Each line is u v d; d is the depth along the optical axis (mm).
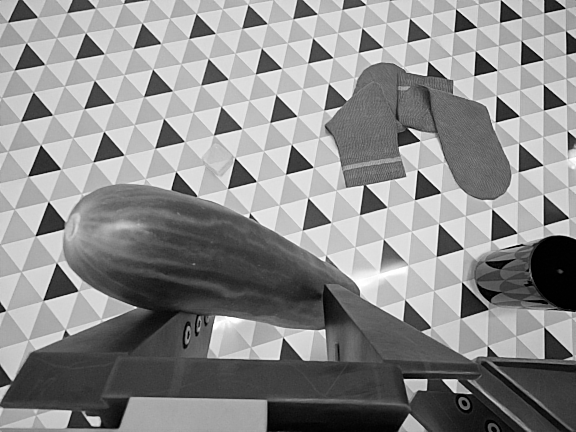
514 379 131
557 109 522
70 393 63
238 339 414
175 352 100
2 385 387
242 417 57
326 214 459
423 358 72
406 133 496
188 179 459
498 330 436
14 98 471
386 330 91
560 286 391
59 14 508
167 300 96
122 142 466
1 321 402
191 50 507
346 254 447
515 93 525
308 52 520
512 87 527
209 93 492
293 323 160
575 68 543
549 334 439
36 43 494
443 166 487
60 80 482
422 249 456
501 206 478
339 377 62
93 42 500
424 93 503
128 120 474
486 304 443
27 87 476
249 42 517
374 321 99
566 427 120
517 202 481
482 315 439
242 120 485
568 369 134
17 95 472
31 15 504
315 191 466
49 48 493
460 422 163
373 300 435
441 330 432
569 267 381
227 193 457
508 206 479
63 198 442
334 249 448
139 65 496
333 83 509
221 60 507
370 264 446
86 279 88
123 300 94
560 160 501
